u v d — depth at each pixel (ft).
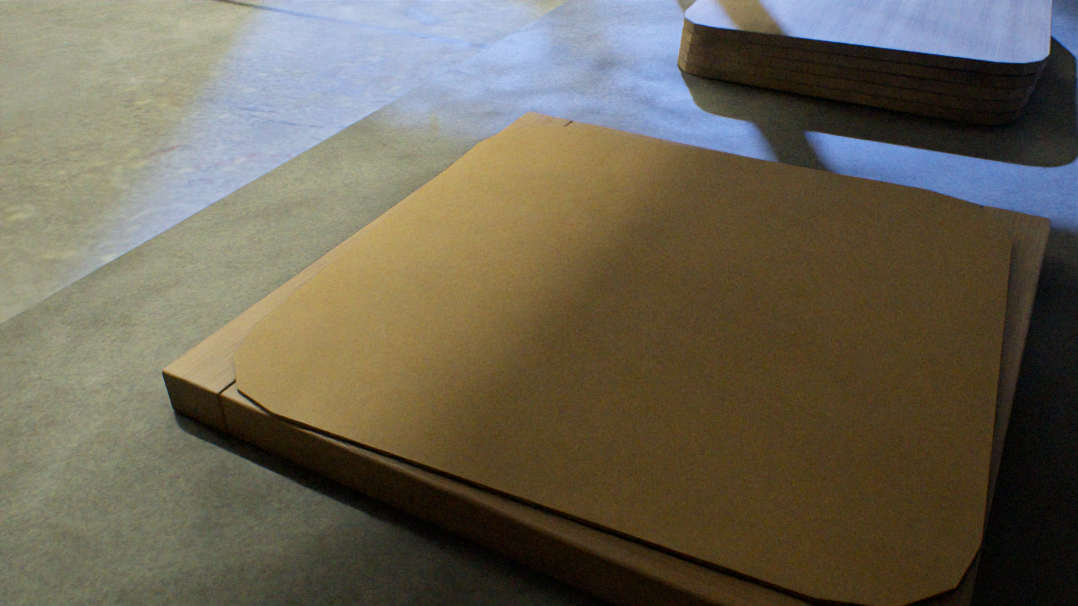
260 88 5.097
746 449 1.495
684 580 1.294
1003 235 2.039
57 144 4.526
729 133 2.772
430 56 5.476
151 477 1.618
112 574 1.444
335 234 2.311
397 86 5.086
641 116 2.889
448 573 1.434
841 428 1.532
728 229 2.082
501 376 1.661
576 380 1.648
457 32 5.834
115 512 1.551
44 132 4.649
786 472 1.450
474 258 1.997
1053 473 1.588
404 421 1.565
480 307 1.843
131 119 4.768
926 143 2.690
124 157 4.389
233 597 1.403
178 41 5.784
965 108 2.782
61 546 1.492
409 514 1.536
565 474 1.455
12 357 1.913
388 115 2.931
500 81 3.158
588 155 2.413
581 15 3.748
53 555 1.477
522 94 3.057
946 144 2.682
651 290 1.882
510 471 1.463
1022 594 1.383
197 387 1.672
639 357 1.700
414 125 2.862
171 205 3.980
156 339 1.956
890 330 1.755
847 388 1.616
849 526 1.357
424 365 1.691
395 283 1.921
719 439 1.515
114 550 1.483
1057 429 1.679
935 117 2.839
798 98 2.988
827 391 1.611
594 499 1.410
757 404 1.585
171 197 4.041
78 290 2.119
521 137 2.513
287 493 1.580
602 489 1.427
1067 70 3.151
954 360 1.676
